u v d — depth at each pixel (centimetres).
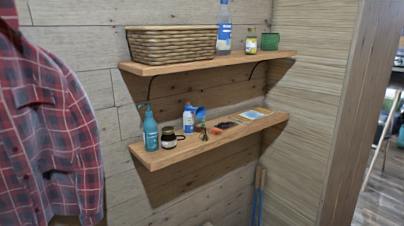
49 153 69.9
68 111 66.0
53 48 71.2
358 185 155.5
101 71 81.2
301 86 120.1
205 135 97.5
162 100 98.5
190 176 120.2
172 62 76.1
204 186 128.7
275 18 123.6
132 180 100.2
